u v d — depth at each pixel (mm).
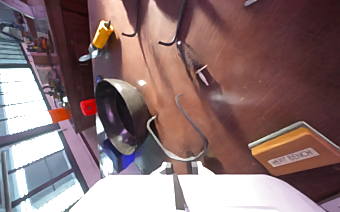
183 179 112
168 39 275
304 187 185
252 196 85
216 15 199
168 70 300
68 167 2343
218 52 213
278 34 159
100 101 517
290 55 157
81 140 2583
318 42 139
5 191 1624
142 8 301
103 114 542
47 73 1619
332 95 143
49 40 1179
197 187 99
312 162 148
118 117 578
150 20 294
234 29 188
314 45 142
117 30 397
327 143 138
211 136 270
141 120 345
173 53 276
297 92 162
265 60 174
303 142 148
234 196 86
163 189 101
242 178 106
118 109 557
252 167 228
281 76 168
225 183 101
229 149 249
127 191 102
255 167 225
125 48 395
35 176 2076
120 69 454
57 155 2448
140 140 360
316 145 141
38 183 2015
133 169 652
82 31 1257
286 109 174
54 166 2279
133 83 421
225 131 244
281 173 172
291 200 77
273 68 171
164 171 151
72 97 1589
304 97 159
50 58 1542
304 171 179
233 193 89
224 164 267
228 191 92
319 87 148
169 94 320
